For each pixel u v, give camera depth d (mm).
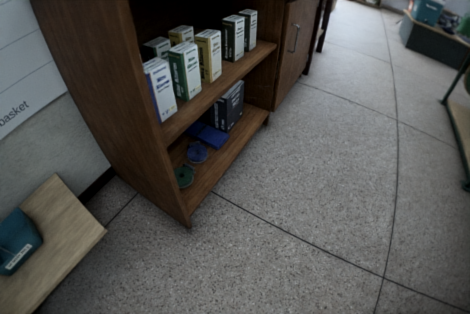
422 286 507
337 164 930
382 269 587
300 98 1287
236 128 976
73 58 412
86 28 304
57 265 437
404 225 686
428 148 957
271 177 903
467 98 1331
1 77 400
